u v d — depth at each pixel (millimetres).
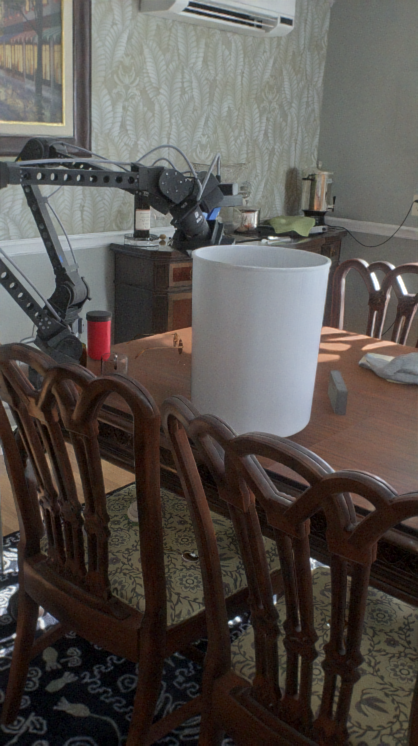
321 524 1368
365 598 1016
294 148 4292
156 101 3411
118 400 1719
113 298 3507
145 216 3311
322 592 1561
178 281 3321
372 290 2462
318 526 1374
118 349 2114
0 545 1720
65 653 2018
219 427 1021
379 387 1902
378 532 906
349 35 4185
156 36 3317
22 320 3144
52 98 2971
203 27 3519
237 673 1365
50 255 2084
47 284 3197
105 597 1504
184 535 1752
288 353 1470
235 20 3470
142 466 1278
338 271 2510
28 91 2882
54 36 2909
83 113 3071
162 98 3434
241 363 1468
